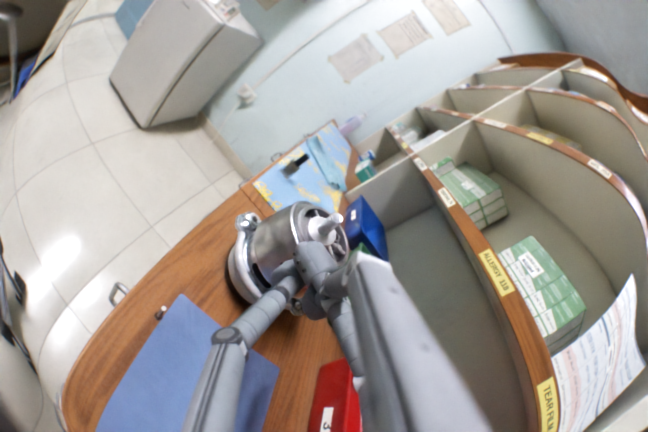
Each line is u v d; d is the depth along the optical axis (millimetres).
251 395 204
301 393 258
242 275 225
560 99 355
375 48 1237
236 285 244
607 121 180
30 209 422
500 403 216
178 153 1366
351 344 105
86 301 585
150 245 963
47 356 268
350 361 101
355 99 1430
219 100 1555
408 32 1141
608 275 175
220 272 262
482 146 633
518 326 157
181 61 903
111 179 888
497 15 892
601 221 188
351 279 73
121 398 103
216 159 1677
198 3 734
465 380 291
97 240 731
